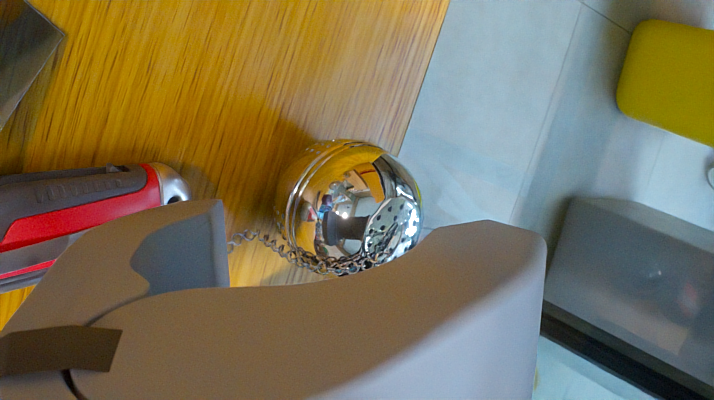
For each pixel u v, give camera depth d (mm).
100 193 227
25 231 213
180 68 252
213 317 128
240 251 291
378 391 113
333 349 118
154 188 239
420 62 316
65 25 222
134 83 243
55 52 223
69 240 222
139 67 243
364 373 111
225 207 280
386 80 308
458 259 152
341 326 124
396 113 317
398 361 115
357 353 116
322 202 255
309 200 257
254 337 121
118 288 138
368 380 111
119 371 111
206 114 264
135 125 248
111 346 117
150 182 238
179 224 179
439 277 142
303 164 267
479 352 133
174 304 132
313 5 276
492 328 136
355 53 295
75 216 223
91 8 226
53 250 218
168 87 251
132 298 135
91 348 115
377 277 142
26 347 113
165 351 117
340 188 254
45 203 215
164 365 113
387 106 313
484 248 163
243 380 109
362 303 132
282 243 302
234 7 257
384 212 255
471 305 131
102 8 228
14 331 121
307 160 268
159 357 115
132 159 251
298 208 260
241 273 294
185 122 260
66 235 221
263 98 276
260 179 286
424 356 120
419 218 267
